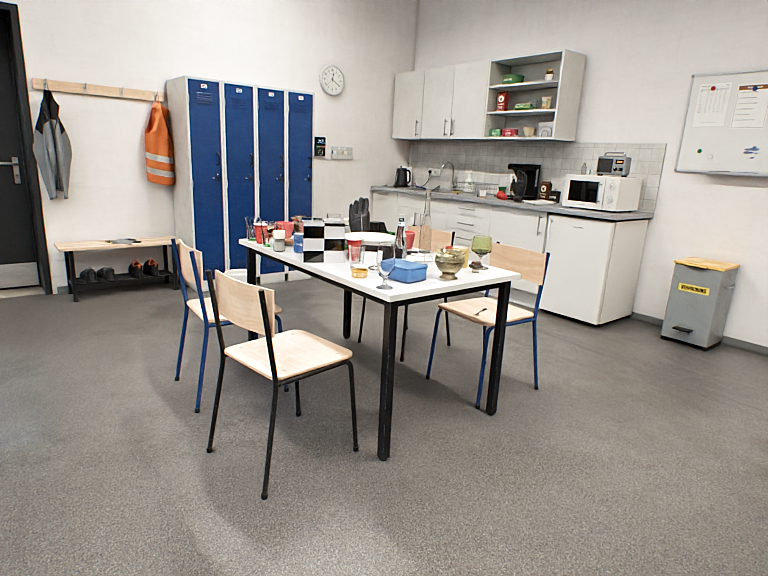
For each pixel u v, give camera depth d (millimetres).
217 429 2315
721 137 3658
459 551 1661
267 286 4807
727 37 3567
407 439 2308
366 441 2276
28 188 4215
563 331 3916
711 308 3549
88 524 1701
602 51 4266
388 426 2096
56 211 4129
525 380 2997
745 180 3586
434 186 6004
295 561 1589
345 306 3480
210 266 4506
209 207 4387
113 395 2582
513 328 3930
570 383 2985
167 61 4385
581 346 3608
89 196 4250
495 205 4618
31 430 2235
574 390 2895
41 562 1539
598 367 3244
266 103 4488
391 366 2027
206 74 4607
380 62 5728
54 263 4202
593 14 4288
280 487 1936
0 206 4145
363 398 2678
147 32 4243
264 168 4619
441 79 5281
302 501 1864
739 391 2987
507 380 2985
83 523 1704
